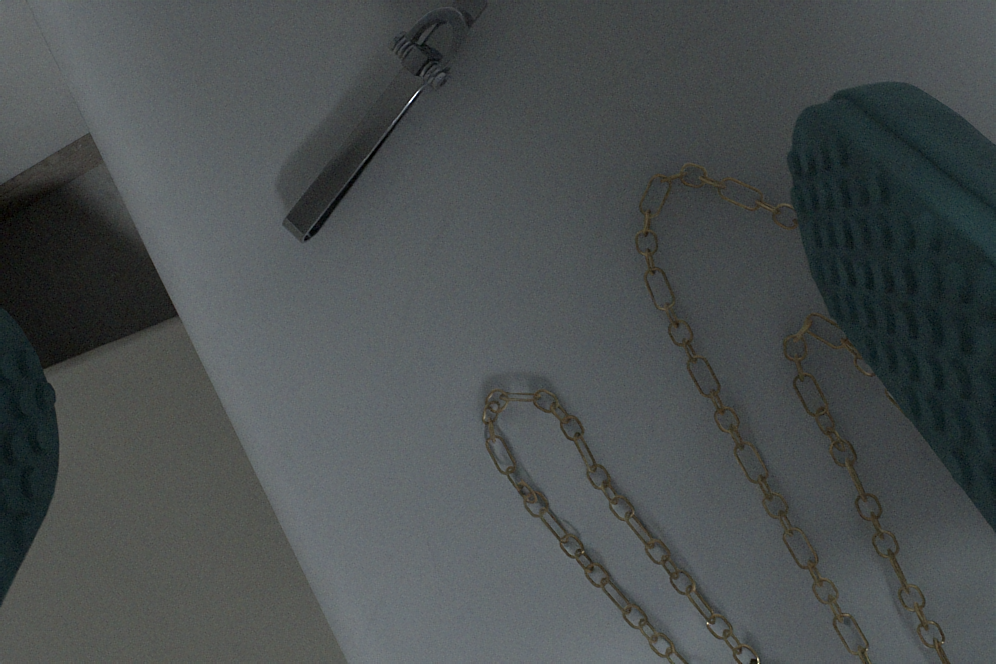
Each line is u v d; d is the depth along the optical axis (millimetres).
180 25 195
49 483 97
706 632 184
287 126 192
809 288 171
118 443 959
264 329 199
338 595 203
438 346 190
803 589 178
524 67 179
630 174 177
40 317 1256
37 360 99
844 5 164
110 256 1219
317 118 191
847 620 177
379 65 186
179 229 201
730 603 182
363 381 195
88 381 959
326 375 197
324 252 194
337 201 190
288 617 1063
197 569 979
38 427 96
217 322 202
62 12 202
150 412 1013
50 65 836
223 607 988
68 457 900
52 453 99
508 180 182
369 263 192
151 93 199
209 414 1089
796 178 103
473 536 193
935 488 170
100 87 202
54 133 1033
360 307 193
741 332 175
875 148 81
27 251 1249
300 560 207
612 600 183
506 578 193
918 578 173
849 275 91
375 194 189
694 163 174
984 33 159
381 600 200
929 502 171
